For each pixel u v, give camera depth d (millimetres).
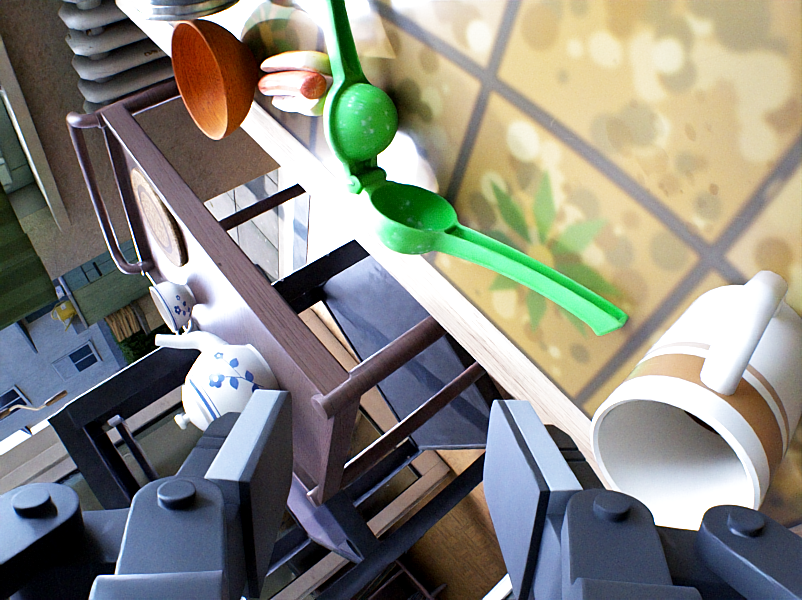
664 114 228
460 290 420
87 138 1044
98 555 58
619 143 255
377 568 1136
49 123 949
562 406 393
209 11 395
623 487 234
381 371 599
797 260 210
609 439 236
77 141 821
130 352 4322
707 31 192
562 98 267
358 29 353
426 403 1018
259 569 78
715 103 206
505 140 311
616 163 263
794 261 211
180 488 64
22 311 918
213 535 58
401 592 3394
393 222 338
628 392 202
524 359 402
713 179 225
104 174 1144
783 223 208
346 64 345
